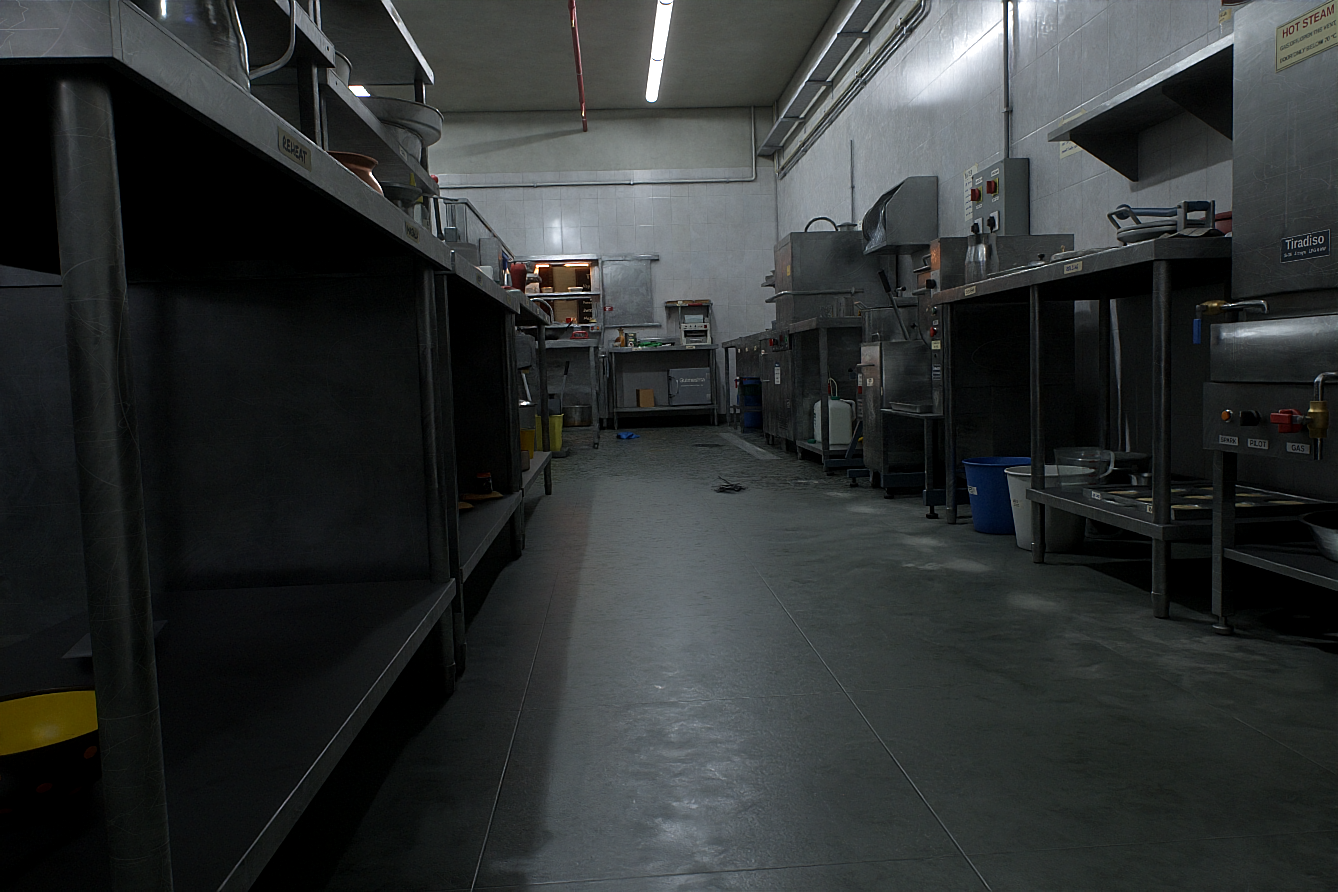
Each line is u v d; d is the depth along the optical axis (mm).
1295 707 1618
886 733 1568
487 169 10285
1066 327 3655
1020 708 1658
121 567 639
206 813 871
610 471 5844
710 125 10401
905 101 5947
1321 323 1682
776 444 7419
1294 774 1364
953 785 1368
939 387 3671
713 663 1972
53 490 1875
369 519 1918
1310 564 1845
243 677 1272
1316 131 1761
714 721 1648
